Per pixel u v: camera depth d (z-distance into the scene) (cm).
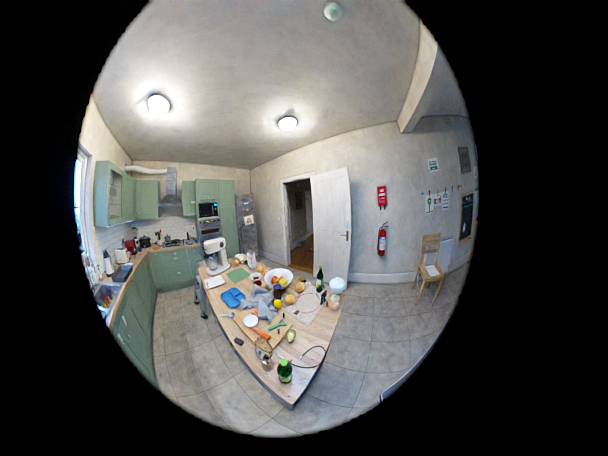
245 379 33.4
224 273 109.4
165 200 160.1
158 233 156.5
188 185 211.5
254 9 23.9
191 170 242.2
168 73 39.8
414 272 70.0
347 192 160.6
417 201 85.1
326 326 41.8
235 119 137.8
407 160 98.2
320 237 209.1
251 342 36.6
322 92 99.9
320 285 72.0
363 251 156.9
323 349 27.9
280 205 301.9
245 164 338.8
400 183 111.3
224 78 73.3
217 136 167.1
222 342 73.4
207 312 116.3
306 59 63.6
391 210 123.8
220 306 61.2
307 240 460.5
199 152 202.8
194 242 200.2
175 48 25.8
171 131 109.9
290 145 243.2
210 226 217.7
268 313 57.8
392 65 34.2
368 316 77.5
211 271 103.5
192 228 231.4
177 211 205.1
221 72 66.1
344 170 163.7
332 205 186.9
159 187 164.3
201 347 54.6
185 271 160.6
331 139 203.9
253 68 70.8
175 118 92.6
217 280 91.9
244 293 80.9
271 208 325.4
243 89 92.3
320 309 56.6
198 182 211.0
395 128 108.2
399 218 111.4
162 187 176.9
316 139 217.3
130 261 51.8
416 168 85.2
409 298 50.0
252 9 23.6
